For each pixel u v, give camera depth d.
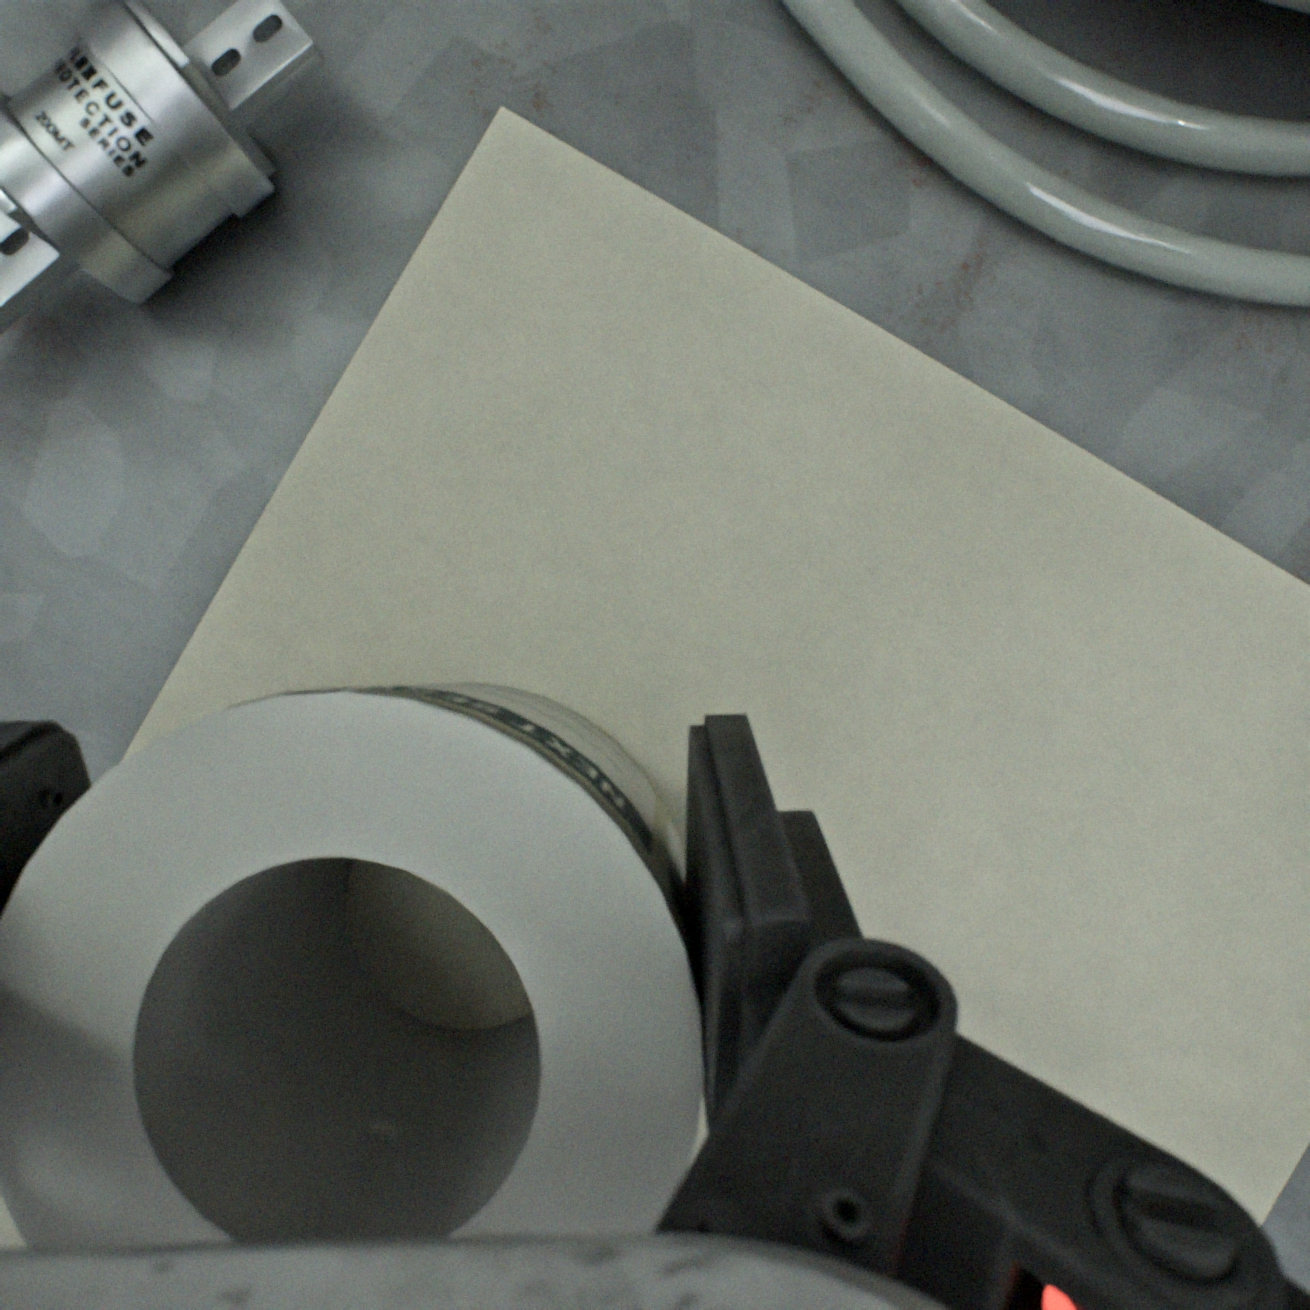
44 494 0.136
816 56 0.137
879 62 0.137
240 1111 0.094
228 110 0.119
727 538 0.136
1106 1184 0.051
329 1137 0.100
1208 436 0.137
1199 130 0.137
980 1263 0.053
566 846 0.081
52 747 0.093
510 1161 0.084
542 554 0.136
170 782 0.080
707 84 0.137
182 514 0.136
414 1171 0.096
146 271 0.123
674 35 0.136
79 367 0.136
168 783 0.080
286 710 0.080
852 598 0.136
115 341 0.136
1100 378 0.137
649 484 0.136
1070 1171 0.053
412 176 0.136
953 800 0.136
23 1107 0.080
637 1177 0.081
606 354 0.136
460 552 0.136
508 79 0.136
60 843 0.080
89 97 0.109
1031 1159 0.054
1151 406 0.137
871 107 0.137
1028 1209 0.051
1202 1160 0.136
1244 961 0.136
